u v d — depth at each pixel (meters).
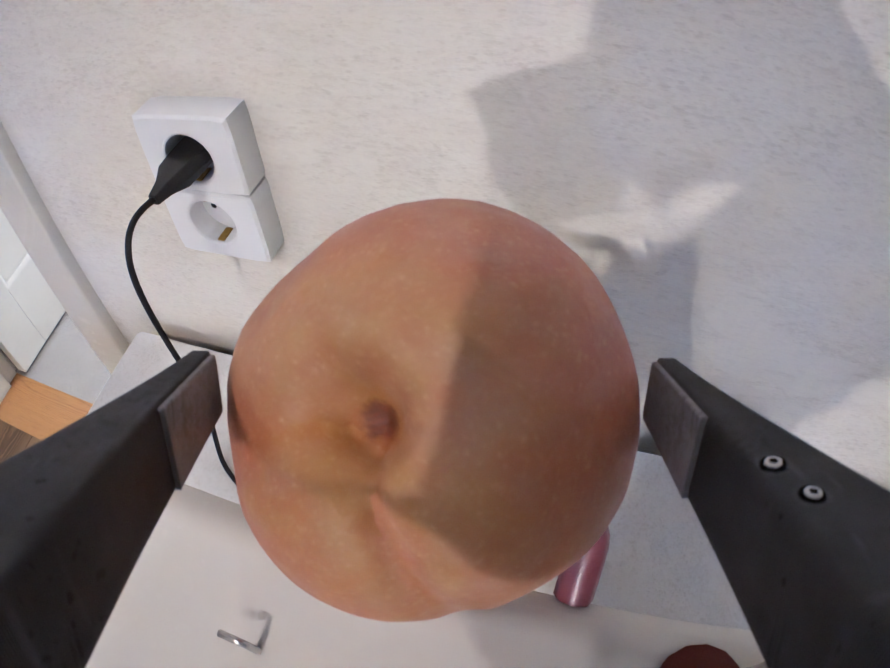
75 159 0.430
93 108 0.378
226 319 0.553
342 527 0.085
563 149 0.310
